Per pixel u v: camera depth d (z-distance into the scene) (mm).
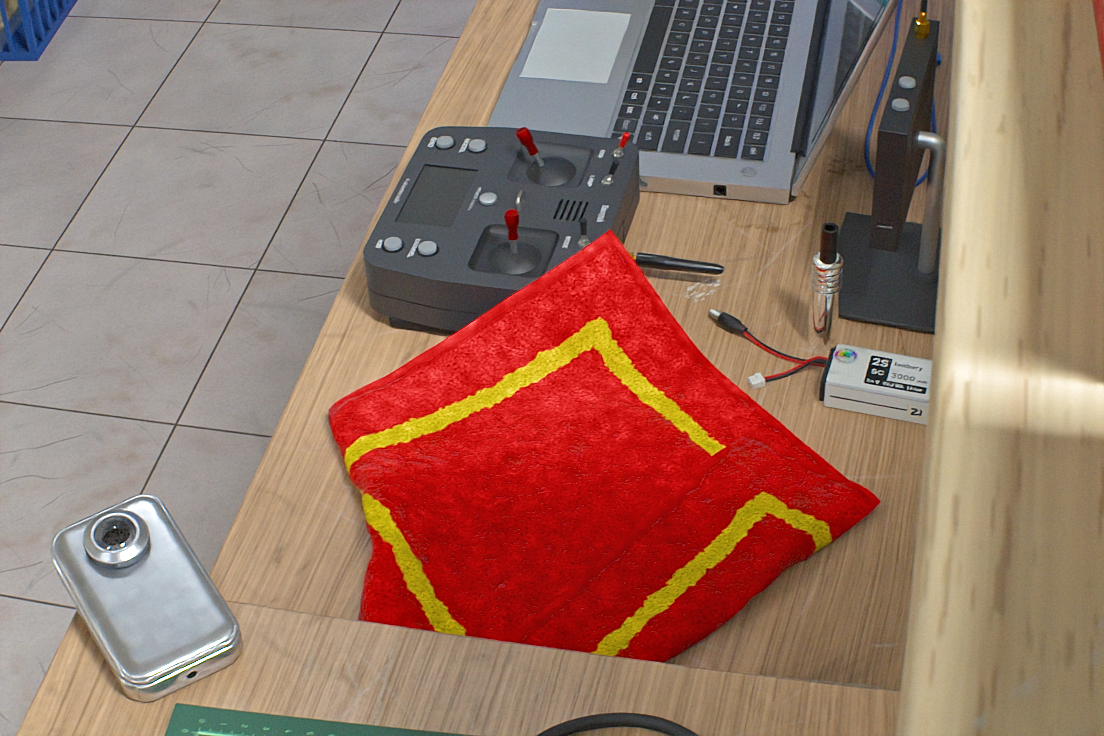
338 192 2569
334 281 2418
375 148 2647
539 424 1108
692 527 1034
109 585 830
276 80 2800
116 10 2998
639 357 1139
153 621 819
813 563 1021
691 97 1352
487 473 1078
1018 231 234
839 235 1234
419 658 827
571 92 1363
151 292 2418
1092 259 229
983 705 177
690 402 1118
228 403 2246
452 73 1417
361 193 2564
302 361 2300
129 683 801
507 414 1116
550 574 1018
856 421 1106
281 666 826
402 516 1029
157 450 2188
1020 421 207
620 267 1134
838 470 1075
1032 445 204
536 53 1407
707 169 1282
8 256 2495
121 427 2221
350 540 1049
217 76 2819
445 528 1039
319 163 2625
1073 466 201
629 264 1137
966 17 275
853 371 1110
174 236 2510
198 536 2078
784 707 797
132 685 801
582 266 1123
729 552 1017
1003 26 272
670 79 1372
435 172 1234
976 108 256
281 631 842
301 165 2623
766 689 805
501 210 1196
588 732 792
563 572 1018
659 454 1081
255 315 2372
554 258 1156
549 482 1071
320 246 2477
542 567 1021
